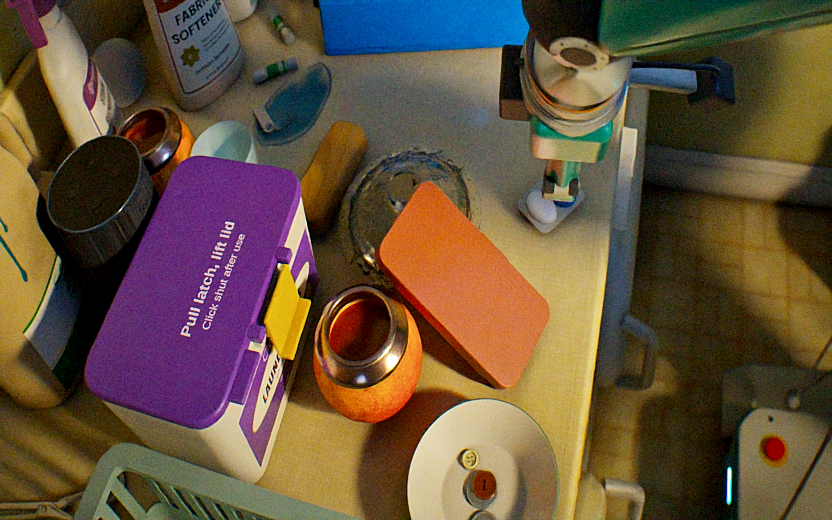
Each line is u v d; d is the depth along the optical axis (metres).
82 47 0.772
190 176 0.659
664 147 1.769
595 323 0.658
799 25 0.307
